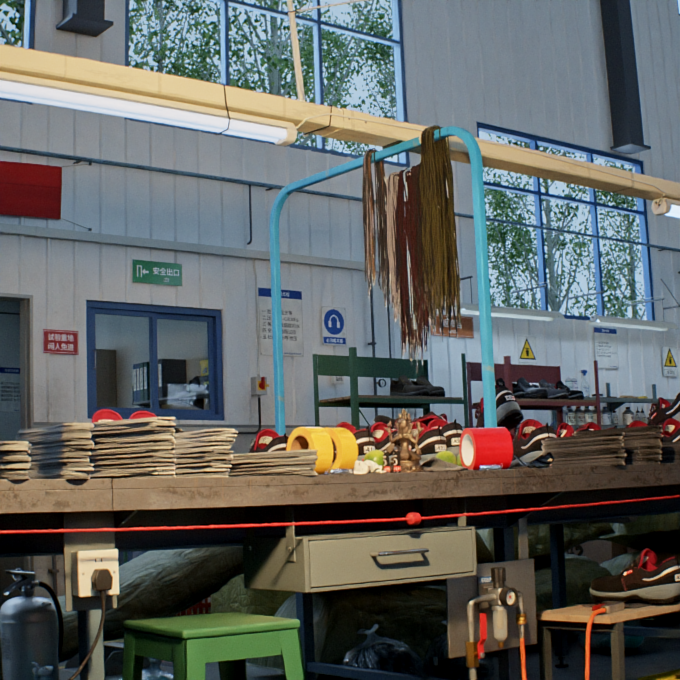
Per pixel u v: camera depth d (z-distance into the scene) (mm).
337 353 9473
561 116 11563
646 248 12168
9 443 2159
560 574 4654
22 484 2169
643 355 11842
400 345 9909
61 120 8253
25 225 7928
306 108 3332
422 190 3431
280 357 3974
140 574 4208
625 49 11974
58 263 8111
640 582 3320
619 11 12007
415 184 3470
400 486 2722
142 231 8550
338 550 2604
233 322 8932
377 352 9725
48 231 8028
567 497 3473
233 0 9341
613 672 3102
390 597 4708
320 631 4490
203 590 4244
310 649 3886
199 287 8783
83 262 8230
